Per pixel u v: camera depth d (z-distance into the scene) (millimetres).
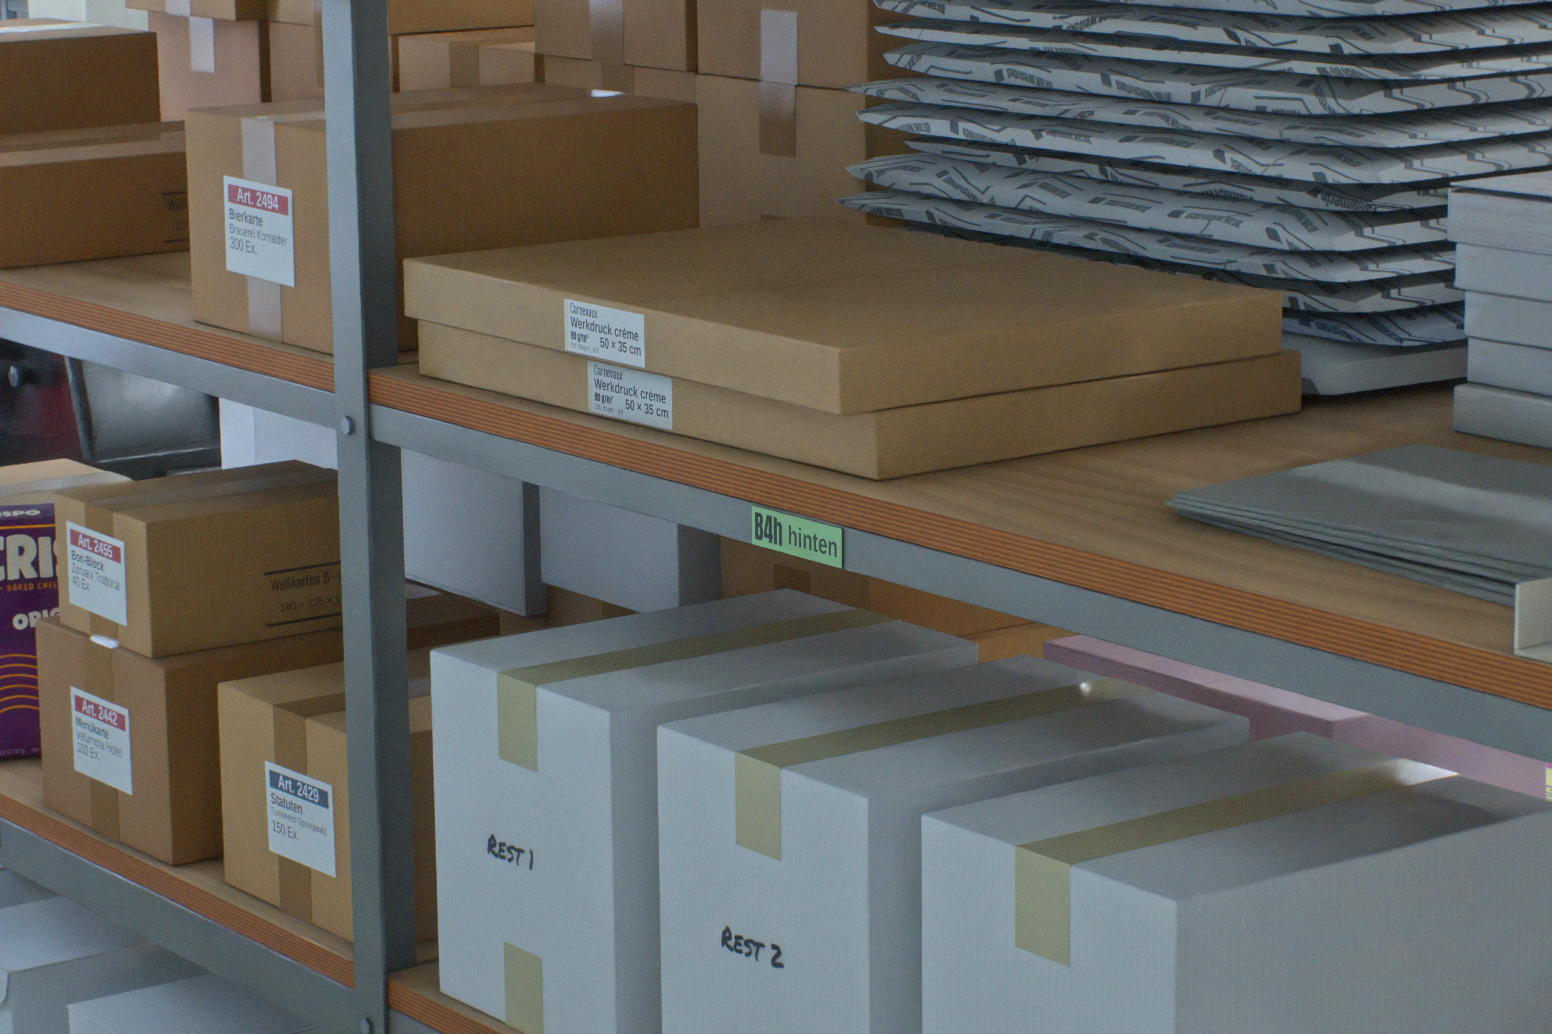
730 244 2807
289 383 2879
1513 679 1937
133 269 3302
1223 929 2220
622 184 2962
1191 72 2713
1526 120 2639
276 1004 3019
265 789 3039
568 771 2668
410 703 3011
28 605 3463
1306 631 2051
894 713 2604
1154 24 2695
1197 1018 2219
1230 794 2405
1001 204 2852
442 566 3607
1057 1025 2293
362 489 2804
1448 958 2333
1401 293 2613
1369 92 2593
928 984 2387
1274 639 2069
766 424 2460
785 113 3127
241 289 2953
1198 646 2117
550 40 3386
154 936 3172
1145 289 2575
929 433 2400
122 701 3193
